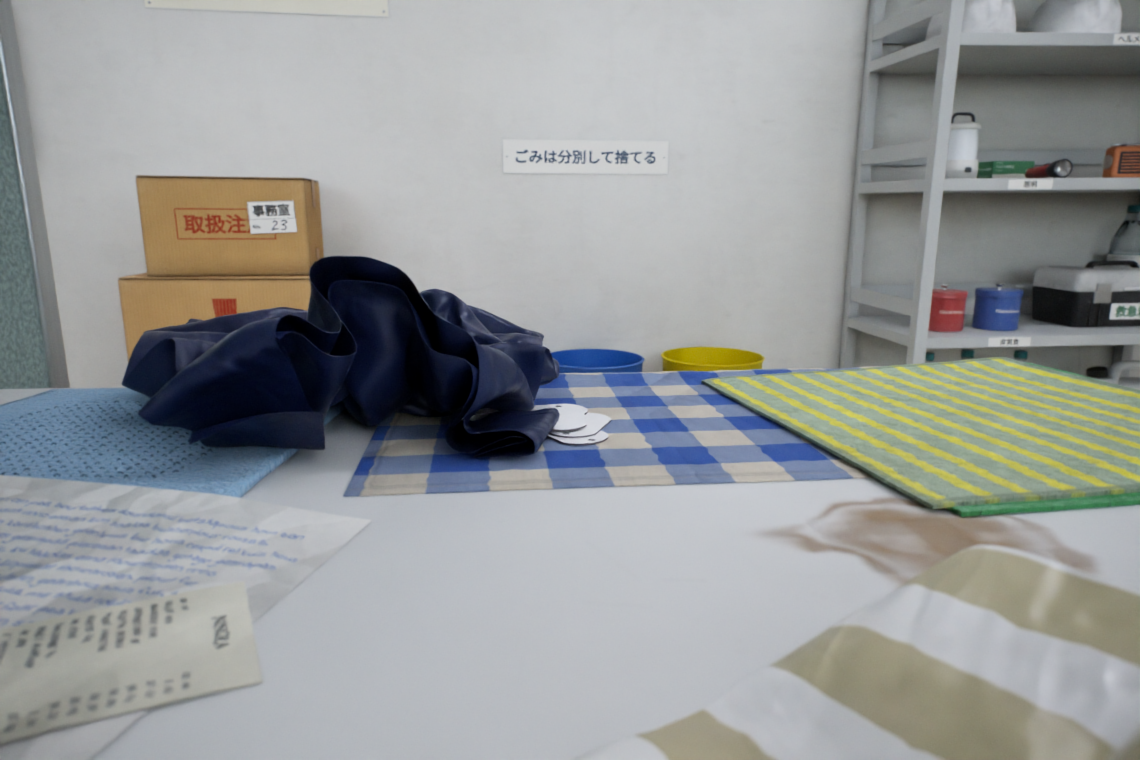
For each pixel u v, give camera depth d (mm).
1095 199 2350
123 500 315
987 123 2268
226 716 193
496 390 388
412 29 2056
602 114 2151
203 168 2076
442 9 2053
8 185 608
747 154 2215
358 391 404
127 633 227
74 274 2100
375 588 256
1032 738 158
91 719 189
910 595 206
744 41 2149
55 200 2057
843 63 2189
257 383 367
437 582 260
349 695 200
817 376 547
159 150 2056
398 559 276
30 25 1968
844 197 2271
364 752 180
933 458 372
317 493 339
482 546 287
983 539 293
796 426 427
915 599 204
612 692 201
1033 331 2052
